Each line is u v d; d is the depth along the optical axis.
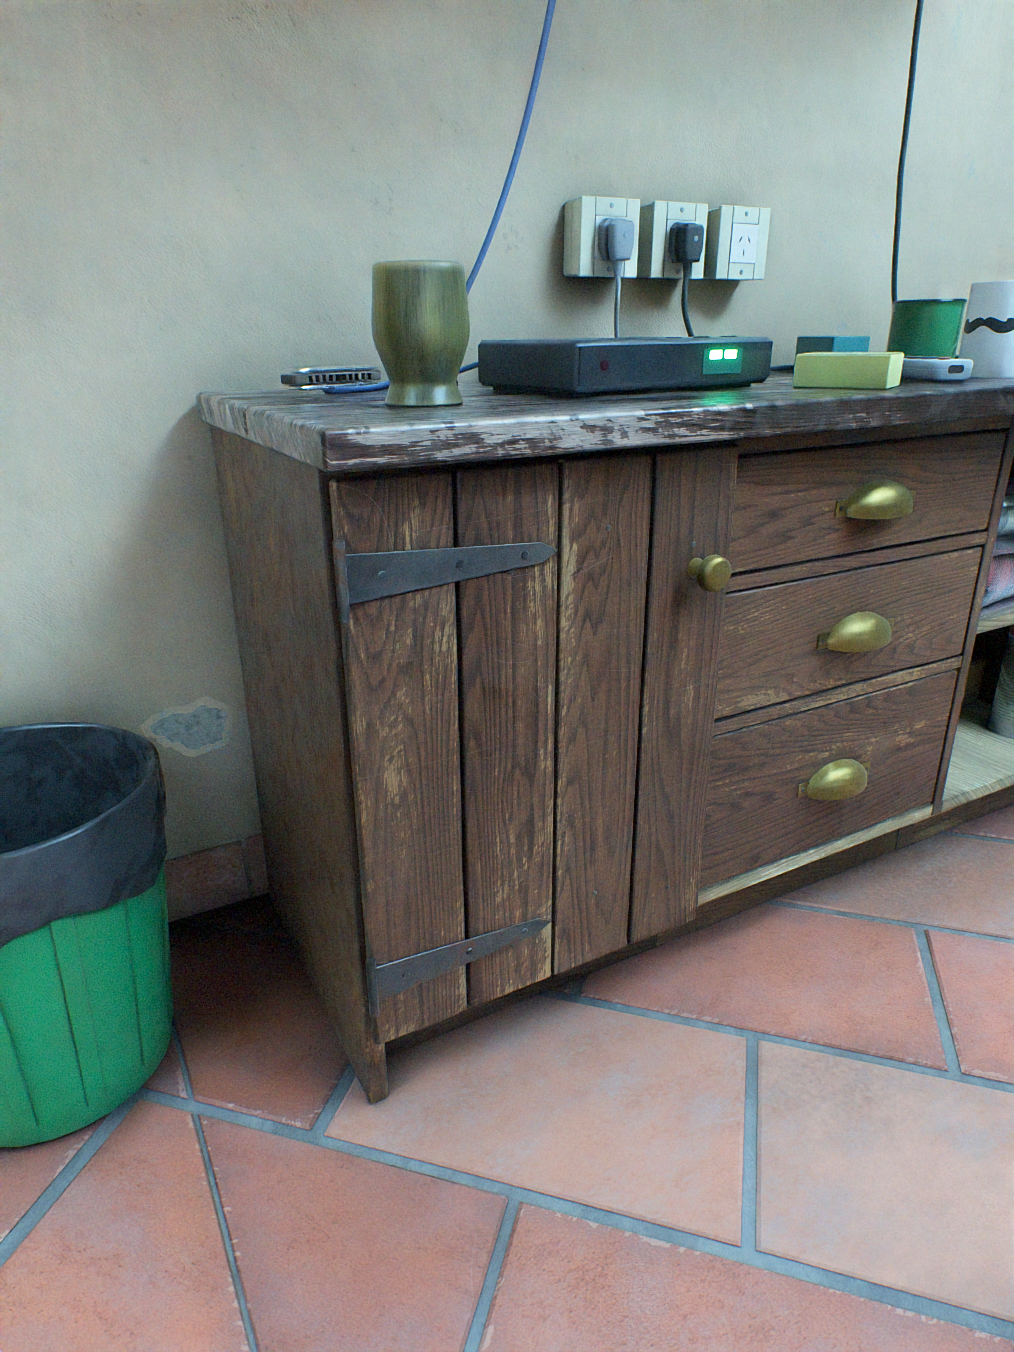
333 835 0.727
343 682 0.637
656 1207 0.695
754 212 1.063
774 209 1.125
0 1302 0.635
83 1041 0.725
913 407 0.768
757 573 0.807
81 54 0.740
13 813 0.853
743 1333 0.610
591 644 0.712
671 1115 0.774
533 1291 0.636
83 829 0.663
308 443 0.553
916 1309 0.627
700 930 1.010
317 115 0.838
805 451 0.789
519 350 0.780
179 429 0.866
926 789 1.064
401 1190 0.710
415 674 0.640
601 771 0.763
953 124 1.223
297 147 0.838
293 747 0.801
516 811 0.730
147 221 0.799
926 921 1.024
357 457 0.540
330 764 0.693
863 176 1.177
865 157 1.168
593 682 0.726
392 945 0.712
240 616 0.911
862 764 0.981
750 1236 0.676
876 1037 0.858
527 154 0.947
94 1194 0.711
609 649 0.723
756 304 1.159
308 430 0.550
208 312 0.846
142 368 0.834
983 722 1.304
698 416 0.657
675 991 0.918
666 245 1.018
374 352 0.935
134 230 0.796
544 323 1.020
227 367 0.870
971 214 1.295
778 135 1.093
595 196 1.001
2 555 0.828
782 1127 0.763
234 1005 0.905
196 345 0.850
